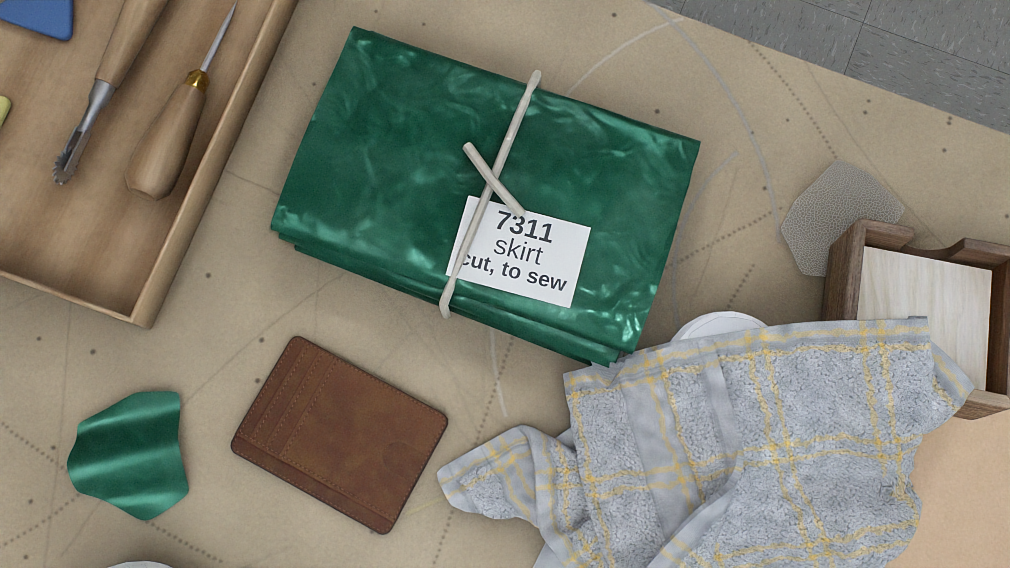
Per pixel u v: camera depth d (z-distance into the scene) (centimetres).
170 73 57.9
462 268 51.3
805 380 49.1
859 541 47.6
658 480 50.2
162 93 57.6
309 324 55.1
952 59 155.6
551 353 54.9
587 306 51.0
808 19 156.8
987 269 53.3
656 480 50.2
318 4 59.2
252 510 53.0
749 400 49.3
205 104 57.5
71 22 58.0
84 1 58.8
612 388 51.7
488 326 55.2
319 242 51.9
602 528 49.7
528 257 51.5
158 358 54.7
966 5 157.5
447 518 53.0
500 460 53.0
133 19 56.2
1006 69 155.3
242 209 56.5
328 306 55.4
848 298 50.4
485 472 52.8
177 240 54.0
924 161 57.5
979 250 51.2
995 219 56.8
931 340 50.8
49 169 56.6
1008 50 155.9
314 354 54.3
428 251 51.6
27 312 55.2
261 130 57.5
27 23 57.8
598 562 50.8
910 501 48.6
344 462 52.9
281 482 53.3
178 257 55.0
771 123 57.9
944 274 52.0
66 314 55.1
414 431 53.3
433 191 52.4
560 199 52.4
